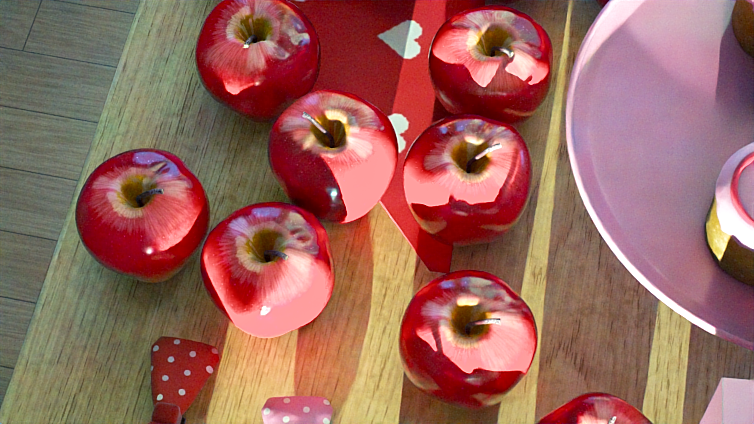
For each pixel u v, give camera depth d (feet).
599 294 3.047
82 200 2.921
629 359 2.983
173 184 2.905
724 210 2.566
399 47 3.320
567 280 3.062
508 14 3.097
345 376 2.976
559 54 3.307
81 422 2.941
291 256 2.831
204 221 2.953
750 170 2.589
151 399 2.960
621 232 2.709
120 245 2.888
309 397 2.905
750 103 2.831
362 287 3.062
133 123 3.244
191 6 3.379
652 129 2.809
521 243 3.101
